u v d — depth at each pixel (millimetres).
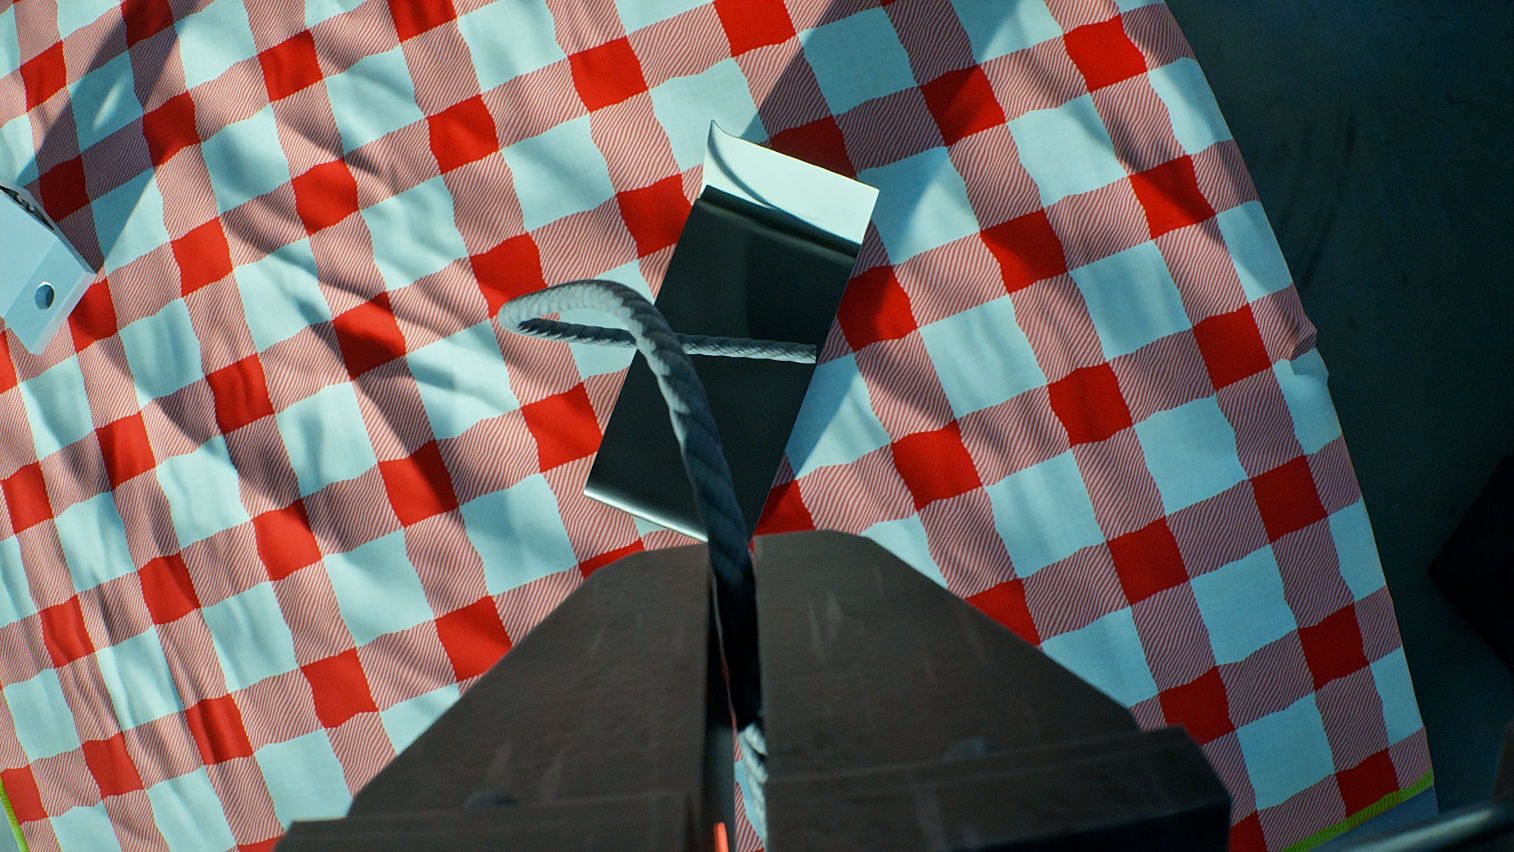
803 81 365
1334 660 353
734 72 366
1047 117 362
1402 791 349
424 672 362
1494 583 1087
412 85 369
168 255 370
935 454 360
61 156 373
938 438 360
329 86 370
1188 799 82
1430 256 1246
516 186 366
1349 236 1250
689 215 356
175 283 369
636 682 126
